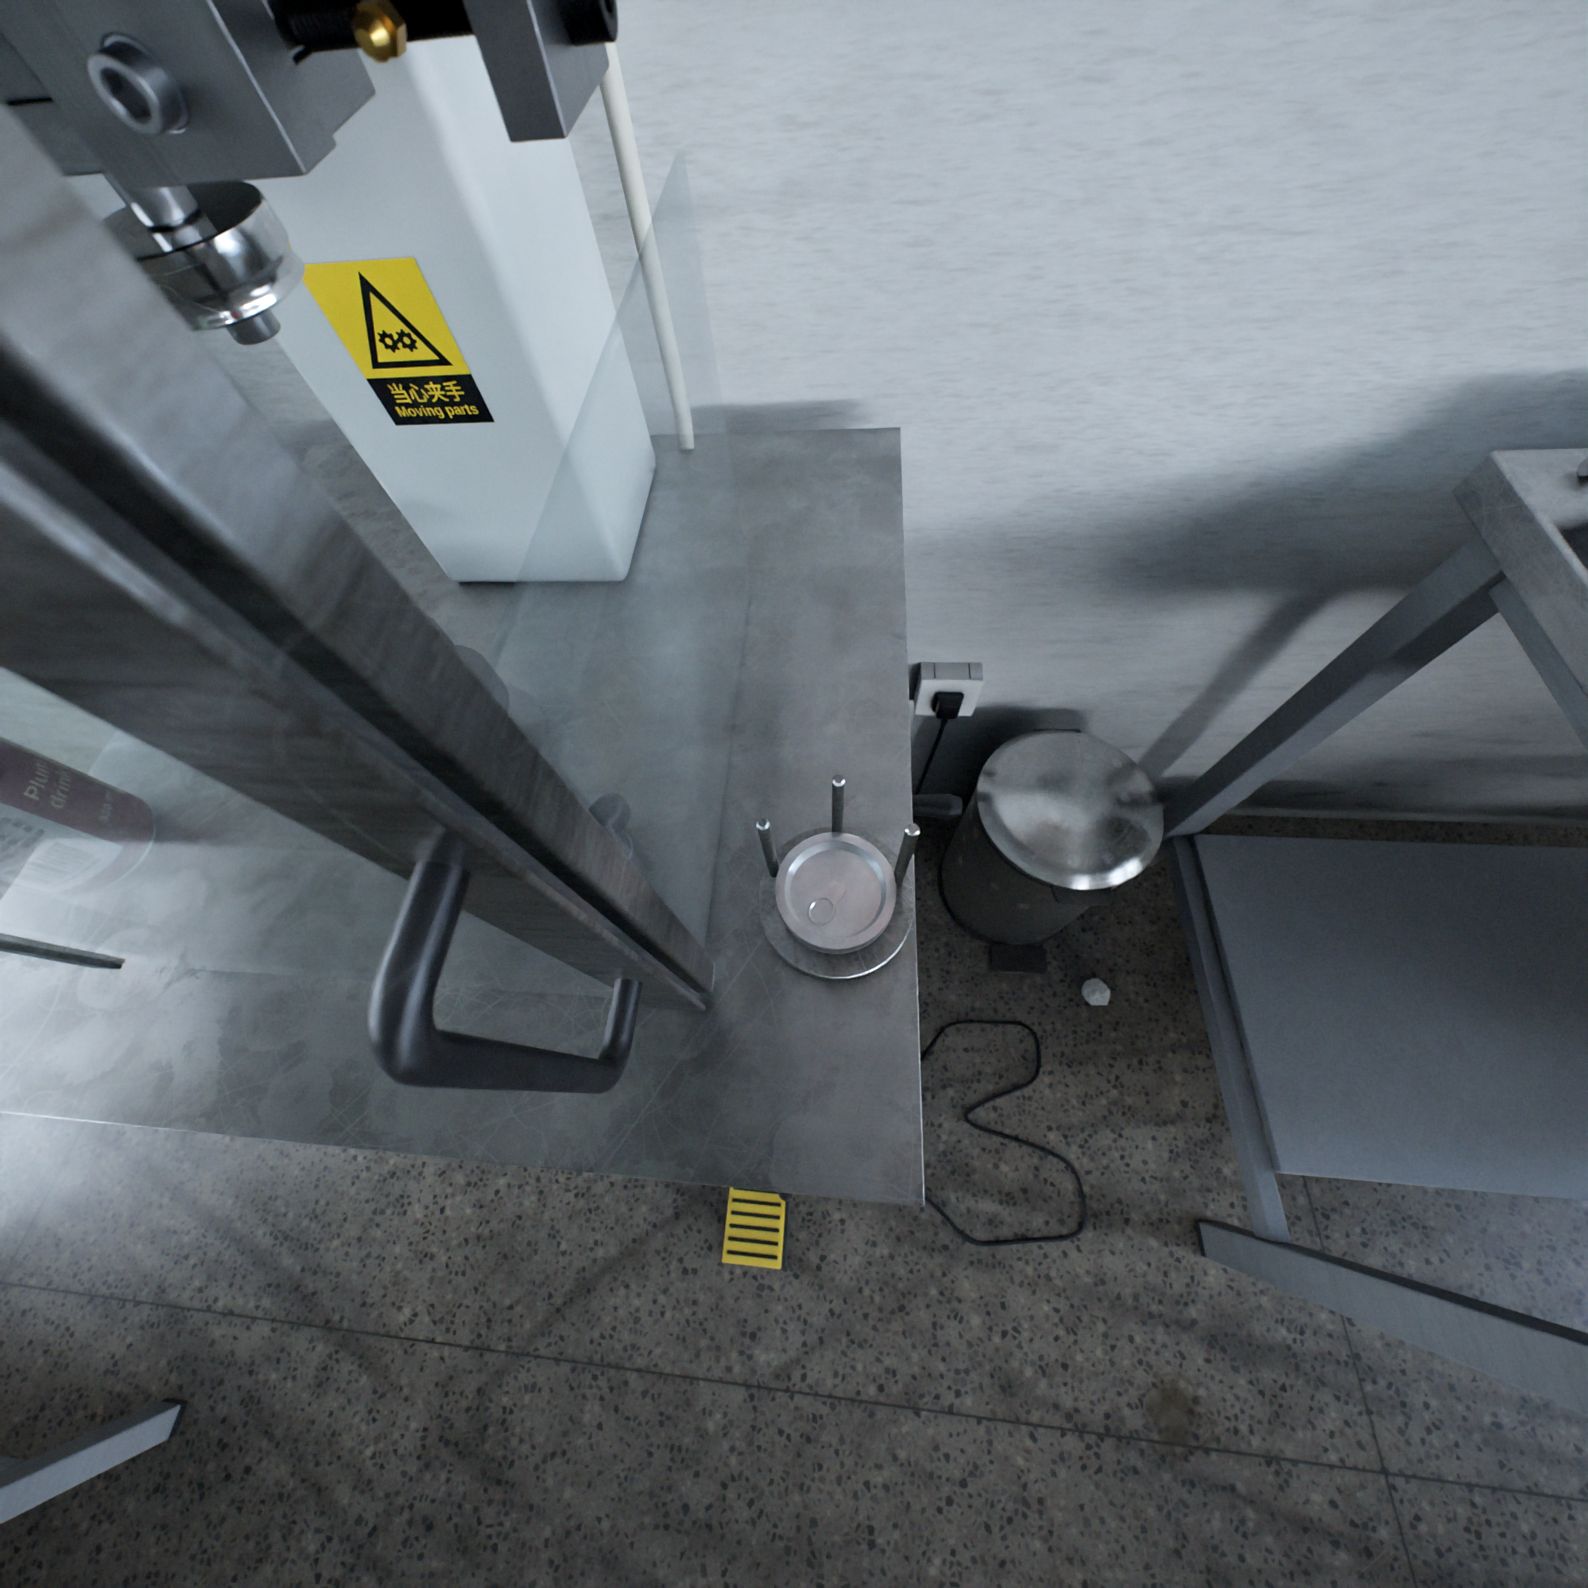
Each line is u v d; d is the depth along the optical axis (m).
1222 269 0.444
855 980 0.301
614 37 0.119
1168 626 0.761
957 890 1.061
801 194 0.425
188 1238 1.001
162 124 0.105
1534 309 0.450
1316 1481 0.775
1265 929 0.920
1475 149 0.381
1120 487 0.601
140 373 0.052
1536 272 0.432
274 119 0.108
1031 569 0.699
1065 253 0.442
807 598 0.423
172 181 0.117
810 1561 0.778
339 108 0.131
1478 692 0.826
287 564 0.066
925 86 0.375
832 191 0.422
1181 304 0.464
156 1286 0.973
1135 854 0.794
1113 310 0.471
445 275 0.278
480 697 0.102
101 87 0.101
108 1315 0.960
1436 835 1.144
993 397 0.535
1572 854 0.935
